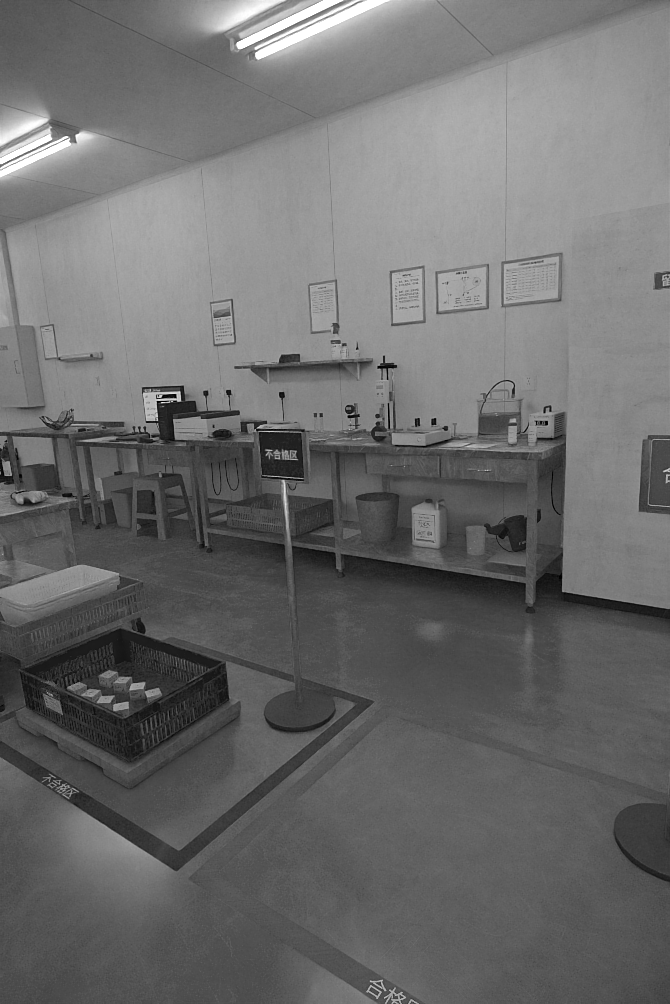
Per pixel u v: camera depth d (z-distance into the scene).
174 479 4.841
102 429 5.425
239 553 4.259
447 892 1.441
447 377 3.701
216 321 4.701
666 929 1.319
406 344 3.814
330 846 1.599
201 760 1.985
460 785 1.803
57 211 5.546
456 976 1.242
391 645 2.731
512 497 3.619
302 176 3.999
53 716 2.123
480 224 3.399
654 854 1.496
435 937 1.329
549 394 3.373
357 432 3.935
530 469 2.849
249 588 3.554
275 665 2.603
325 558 4.043
